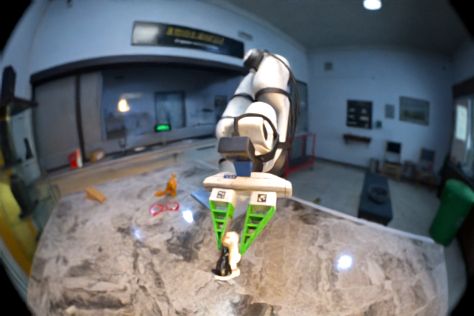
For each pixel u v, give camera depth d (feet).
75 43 2.044
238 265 1.280
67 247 0.928
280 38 8.850
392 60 6.317
